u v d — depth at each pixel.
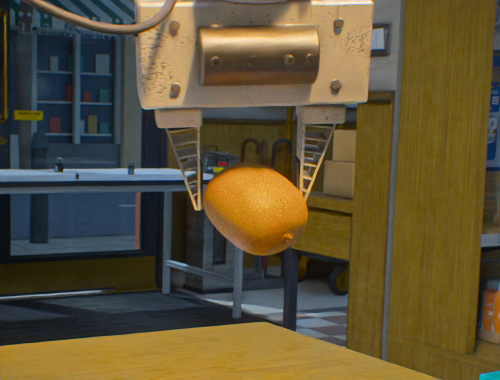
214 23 0.626
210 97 0.645
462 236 2.699
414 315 2.869
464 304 2.706
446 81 2.717
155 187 4.986
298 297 6.074
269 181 0.671
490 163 3.045
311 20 0.634
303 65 0.628
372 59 2.950
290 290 3.408
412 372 1.313
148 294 6.006
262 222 0.658
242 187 0.666
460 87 2.676
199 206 0.693
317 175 6.683
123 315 5.385
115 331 4.995
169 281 5.958
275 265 6.617
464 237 2.693
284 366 1.325
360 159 3.001
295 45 0.625
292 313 3.425
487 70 2.615
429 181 2.790
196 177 0.689
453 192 2.717
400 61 2.869
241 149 6.222
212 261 6.091
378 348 2.979
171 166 6.144
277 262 6.621
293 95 0.652
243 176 0.672
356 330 3.059
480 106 2.621
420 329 2.852
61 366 1.293
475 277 2.694
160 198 6.145
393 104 2.879
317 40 0.627
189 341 1.452
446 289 2.759
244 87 0.646
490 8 2.591
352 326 3.073
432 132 2.771
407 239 2.876
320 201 3.215
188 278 6.214
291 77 0.634
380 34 2.890
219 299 5.938
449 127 2.717
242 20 0.628
